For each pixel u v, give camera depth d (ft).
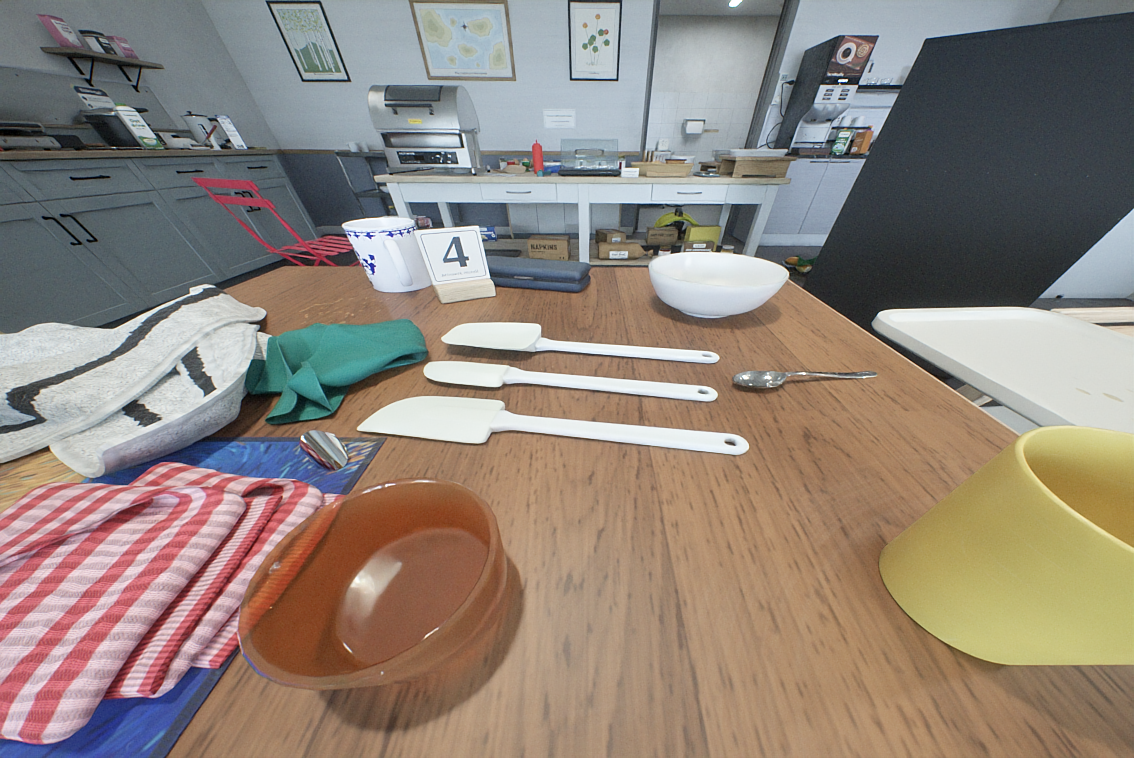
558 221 11.671
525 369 1.040
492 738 0.391
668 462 0.736
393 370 1.032
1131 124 3.015
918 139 3.847
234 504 0.543
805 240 11.439
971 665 0.449
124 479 0.686
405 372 1.023
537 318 1.349
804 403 0.908
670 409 0.884
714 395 0.902
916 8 8.782
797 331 1.264
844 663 0.450
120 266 5.763
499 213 12.329
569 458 0.744
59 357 0.869
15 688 0.366
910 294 4.634
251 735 0.392
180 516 0.524
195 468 0.645
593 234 12.106
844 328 1.287
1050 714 0.410
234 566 0.492
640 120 10.417
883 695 0.424
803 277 8.744
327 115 10.313
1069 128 3.217
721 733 0.396
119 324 5.919
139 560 0.465
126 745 0.382
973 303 4.285
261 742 0.388
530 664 0.447
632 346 1.110
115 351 0.902
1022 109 3.322
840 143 9.522
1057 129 3.260
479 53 9.336
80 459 0.709
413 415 0.822
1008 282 3.998
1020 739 0.393
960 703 0.418
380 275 1.516
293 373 0.946
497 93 9.959
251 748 0.384
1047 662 0.397
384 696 0.421
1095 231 3.431
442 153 5.971
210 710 0.410
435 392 0.940
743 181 6.079
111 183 5.671
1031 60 3.154
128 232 5.882
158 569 0.454
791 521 0.621
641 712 0.410
